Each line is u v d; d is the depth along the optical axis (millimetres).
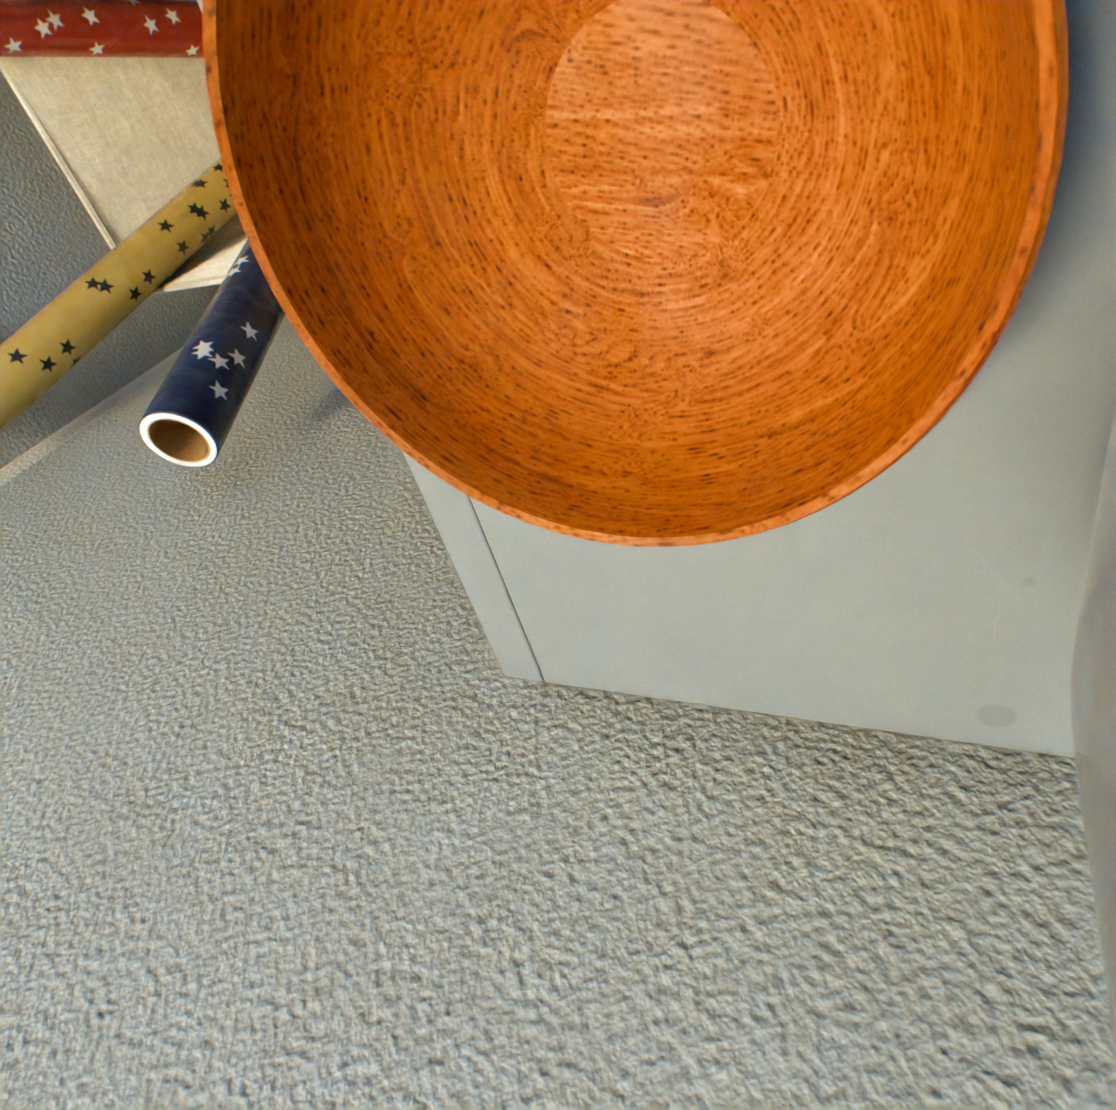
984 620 192
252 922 259
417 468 232
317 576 415
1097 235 129
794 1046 191
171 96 757
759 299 143
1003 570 180
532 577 247
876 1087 181
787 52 120
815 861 226
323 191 135
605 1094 194
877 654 213
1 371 622
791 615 215
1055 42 75
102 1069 233
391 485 473
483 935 234
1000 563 179
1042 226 86
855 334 128
